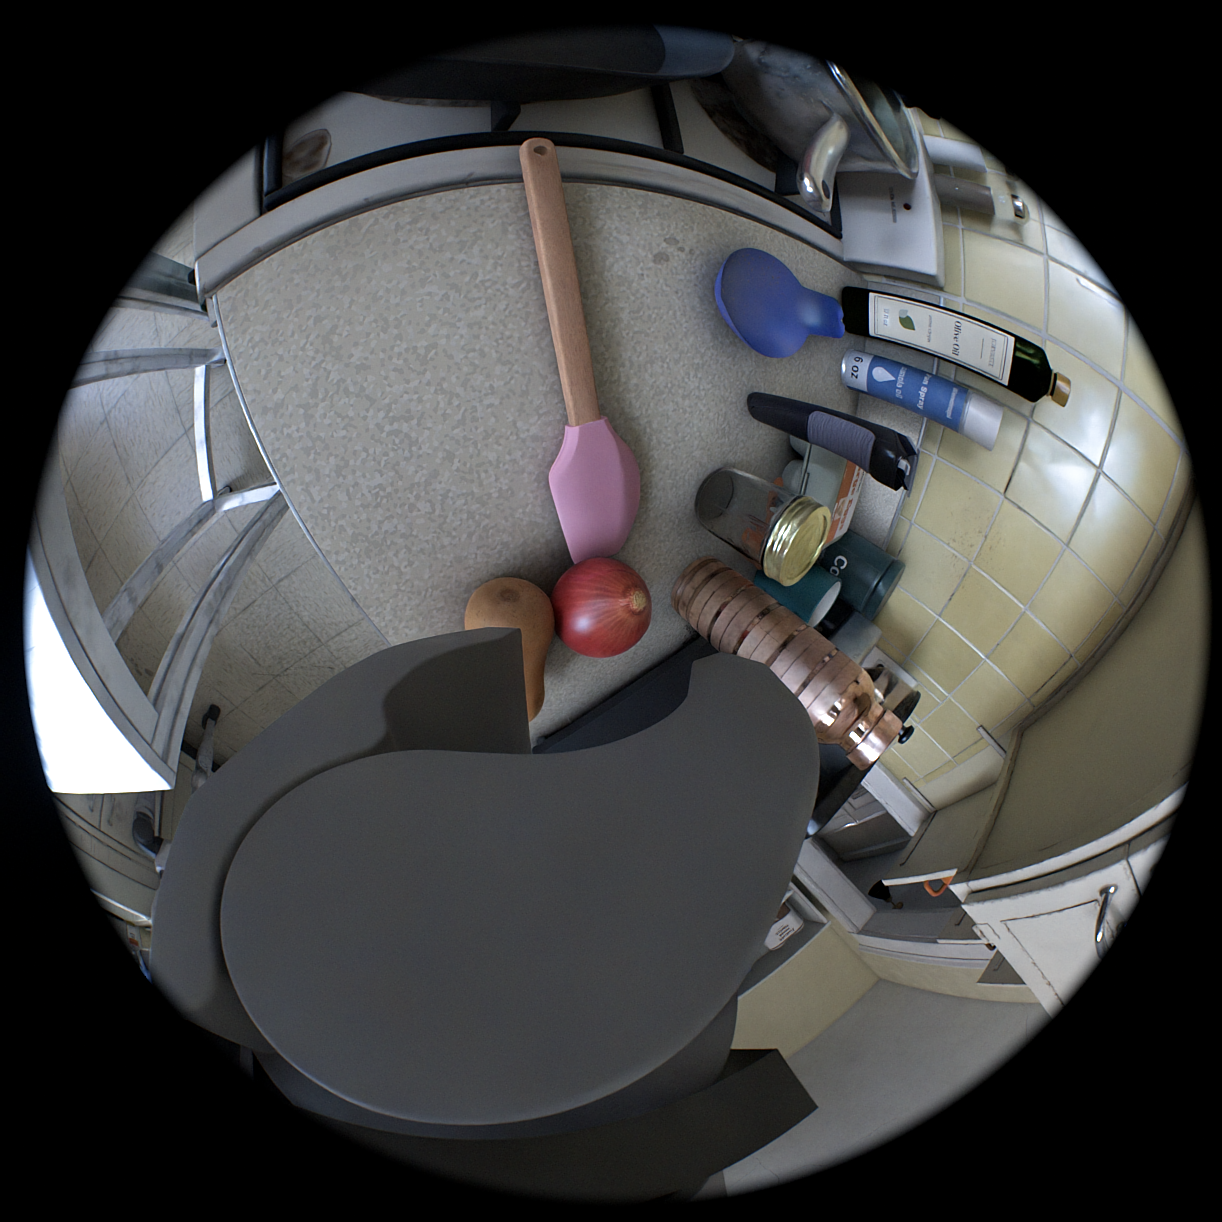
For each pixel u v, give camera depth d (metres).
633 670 0.392
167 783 0.072
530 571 0.233
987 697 0.312
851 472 0.274
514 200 0.074
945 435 0.252
